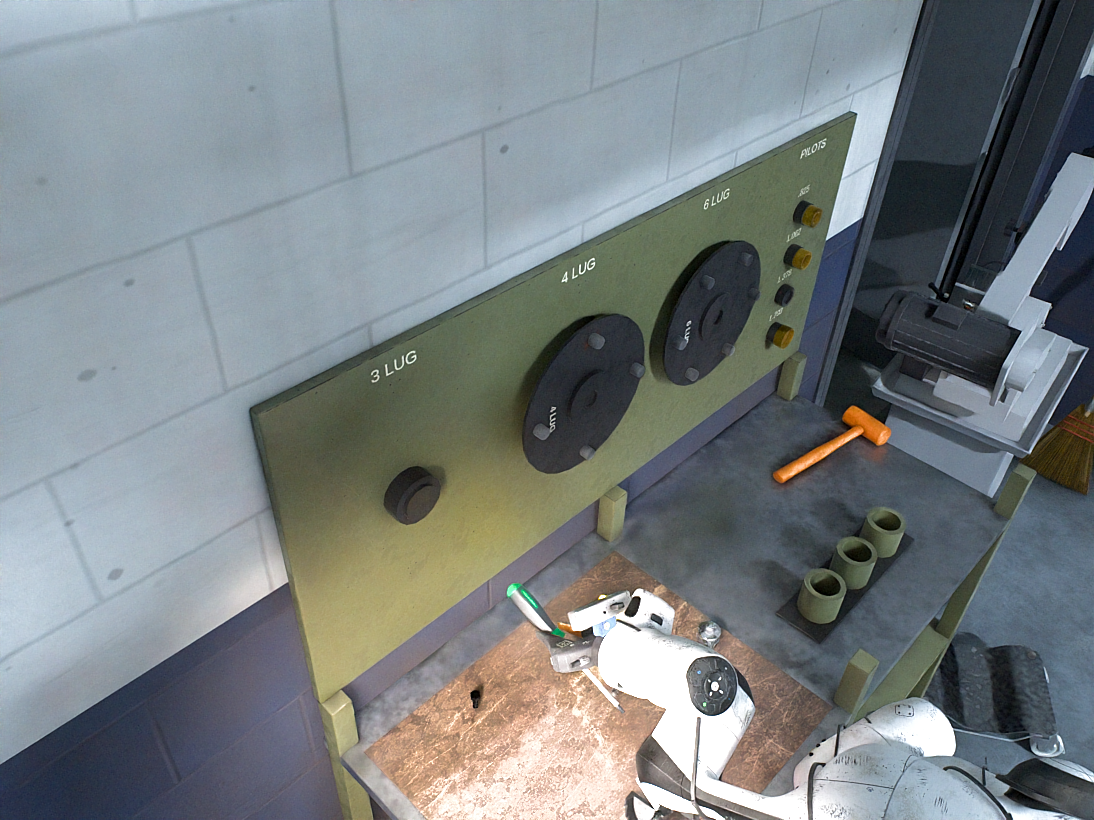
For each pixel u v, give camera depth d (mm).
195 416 1056
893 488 2100
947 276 3573
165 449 1047
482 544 1612
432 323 1256
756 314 2002
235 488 1153
